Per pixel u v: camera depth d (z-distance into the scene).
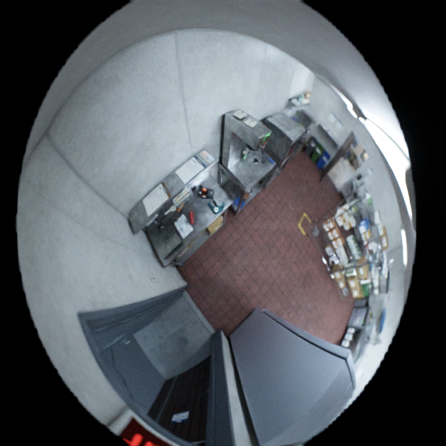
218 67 0.654
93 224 0.504
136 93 0.453
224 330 1.860
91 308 0.233
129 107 0.490
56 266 0.118
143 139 0.767
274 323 1.137
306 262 2.218
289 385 0.323
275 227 2.466
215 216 1.573
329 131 2.160
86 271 0.303
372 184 1.240
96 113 0.310
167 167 1.193
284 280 2.127
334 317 1.671
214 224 2.102
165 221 1.546
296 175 2.948
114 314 0.348
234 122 1.079
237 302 2.030
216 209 1.554
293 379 0.346
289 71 0.980
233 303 2.024
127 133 0.618
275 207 2.609
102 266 0.448
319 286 2.020
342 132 1.699
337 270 1.765
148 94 0.525
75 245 0.280
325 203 2.714
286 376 0.416
